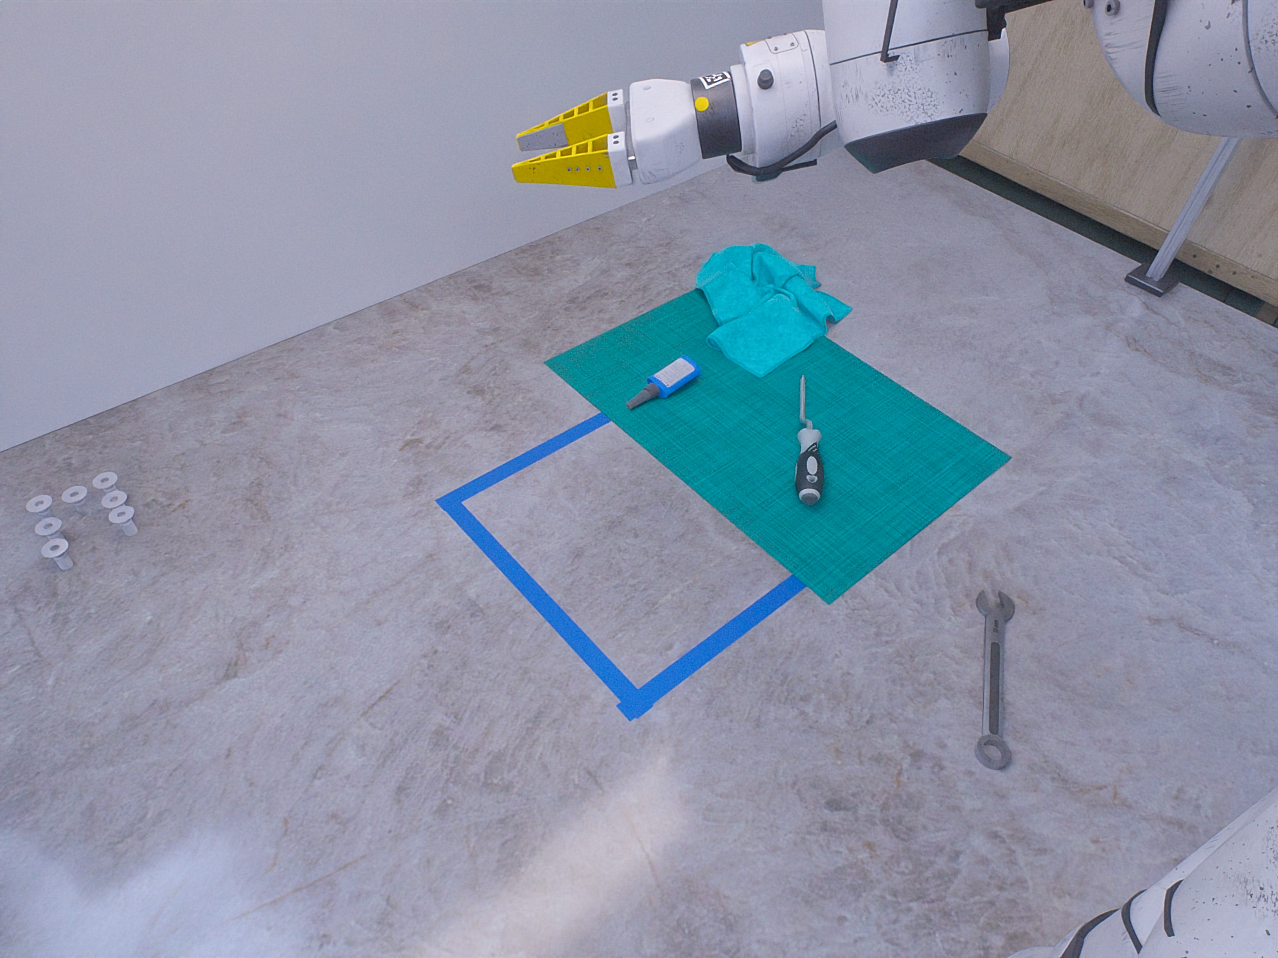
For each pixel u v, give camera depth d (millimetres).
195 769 767
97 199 923
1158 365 1237
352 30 997
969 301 1322
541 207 1342
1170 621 932
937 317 1289
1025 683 870
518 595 910
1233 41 321
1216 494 1066
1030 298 1336
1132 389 1197
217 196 1004
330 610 886
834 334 1248
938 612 924
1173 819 782
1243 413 1174
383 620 881
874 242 1423
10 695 805
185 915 687
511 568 933
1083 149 1447
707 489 1025
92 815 735
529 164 645
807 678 860
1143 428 1143
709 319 1254
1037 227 1483
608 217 1434
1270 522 1039
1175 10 336
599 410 1111
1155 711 856
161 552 924
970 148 1599
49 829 726
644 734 811
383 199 1150
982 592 936
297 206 1076
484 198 1259
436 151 1161
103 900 691
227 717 801
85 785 752
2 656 832
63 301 959
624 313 1256
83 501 941
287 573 914
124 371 1051
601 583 926
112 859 712
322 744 788
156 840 724
